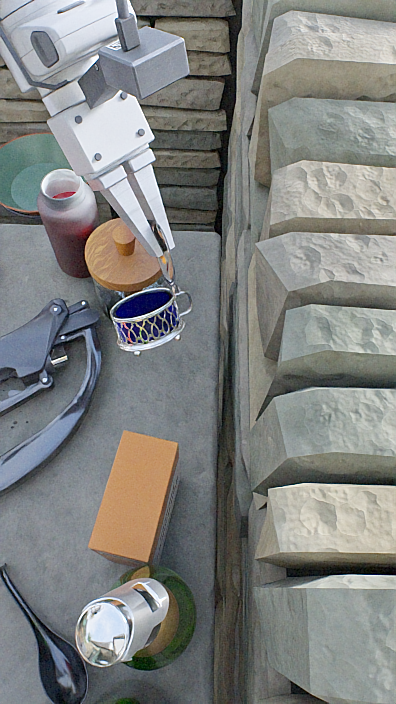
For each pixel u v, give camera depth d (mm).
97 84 384
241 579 660
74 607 571
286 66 516
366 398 390
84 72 413
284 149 530
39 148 1081
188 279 763
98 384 687
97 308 738
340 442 372
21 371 651
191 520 614
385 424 381
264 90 541
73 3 374
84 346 711
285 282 437
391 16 615
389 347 399
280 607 369
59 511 615
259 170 641
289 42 528
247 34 822
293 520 355
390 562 356
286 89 534
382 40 521
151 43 330
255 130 604
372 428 379
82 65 411
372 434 377
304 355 404
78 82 411
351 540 344
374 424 381
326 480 402
